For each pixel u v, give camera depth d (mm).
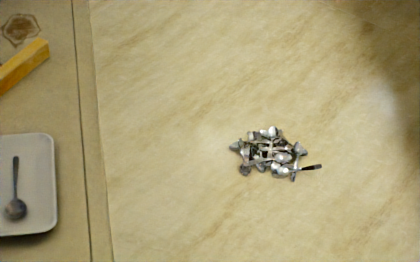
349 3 3371
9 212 1383
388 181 2756
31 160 1466
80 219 1394
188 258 2536
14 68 1586
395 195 2717
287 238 2594
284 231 2611
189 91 3014
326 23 3284
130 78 3052
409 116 2956
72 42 1687
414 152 2844
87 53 1666
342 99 3005
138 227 2608
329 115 2951
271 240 2587
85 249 1354
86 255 1346
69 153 1490
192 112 2945
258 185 2732
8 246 1354
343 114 2955
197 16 3295
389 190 2730
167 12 3307
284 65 3118
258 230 2611
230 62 3122
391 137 2887
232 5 3345
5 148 1478
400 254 2564
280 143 2828
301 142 2862
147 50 3155
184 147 2834
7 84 1585
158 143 2844
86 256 1345
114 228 2604
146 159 2795
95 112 1558
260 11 3324
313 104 2985
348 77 3082
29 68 1620
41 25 1719
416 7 3364
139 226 2611
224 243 2576
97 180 1450
